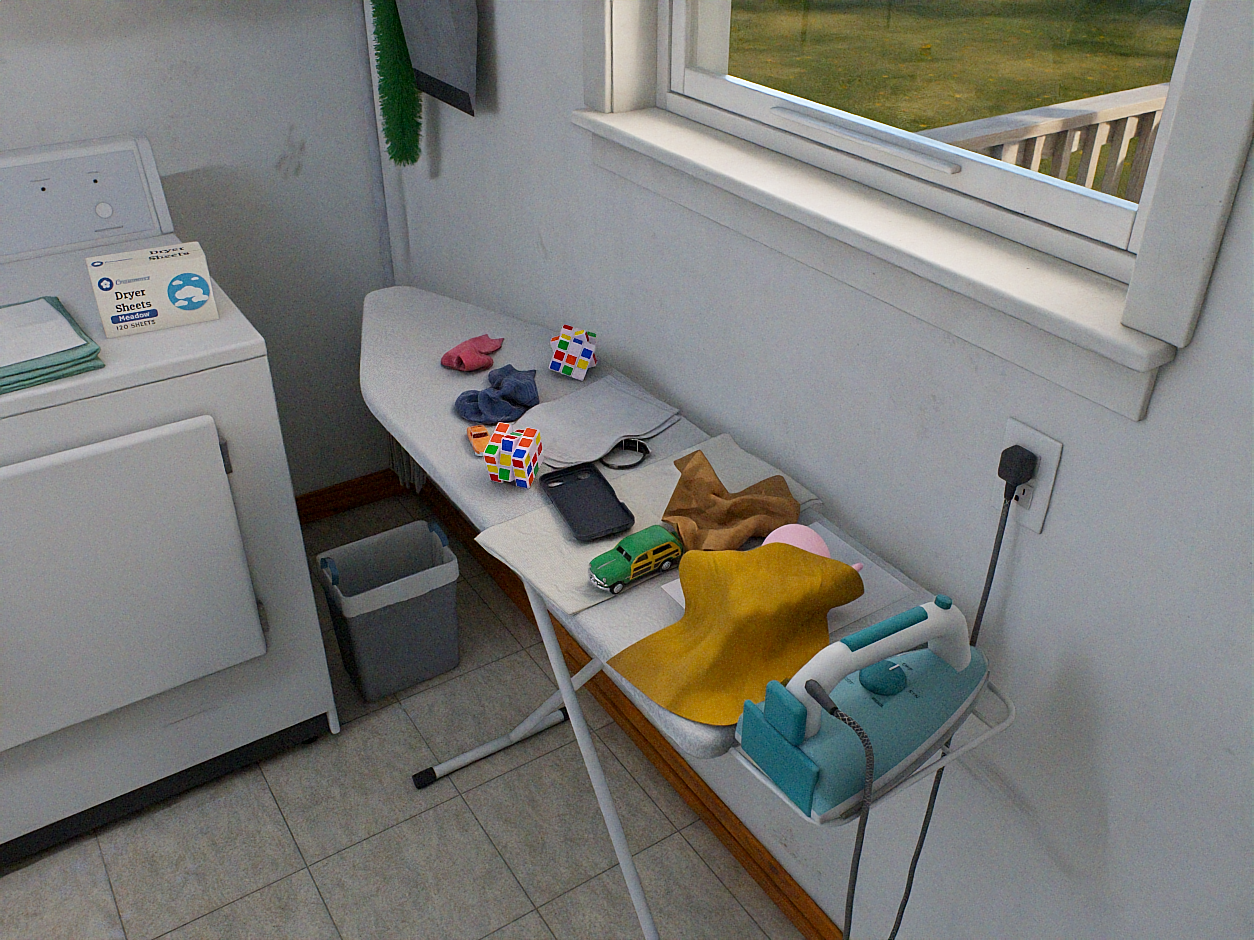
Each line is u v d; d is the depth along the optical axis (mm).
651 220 1632
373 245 2644
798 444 1488
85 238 2063
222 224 2422
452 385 1659
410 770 2166
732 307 1524
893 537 1377
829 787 956
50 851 1995
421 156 2176
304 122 2421
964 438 1224
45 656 1741
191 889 1929
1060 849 1287
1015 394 1144
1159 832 1153
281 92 2365
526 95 1844
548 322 2027
